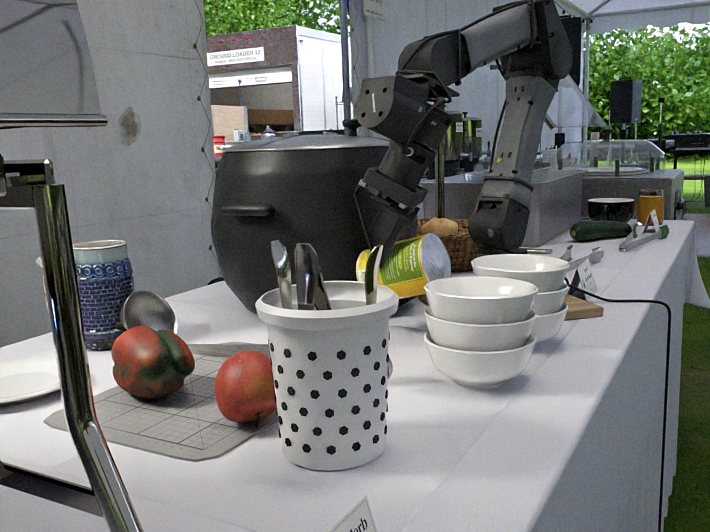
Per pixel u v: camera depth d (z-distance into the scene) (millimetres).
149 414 696
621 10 8822
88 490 439
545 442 608
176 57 2665
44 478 458
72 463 601
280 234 968
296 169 964
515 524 483
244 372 635
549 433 626
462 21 5249
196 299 1211
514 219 1018
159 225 2630
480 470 562
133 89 2485
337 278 991
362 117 841
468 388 743
